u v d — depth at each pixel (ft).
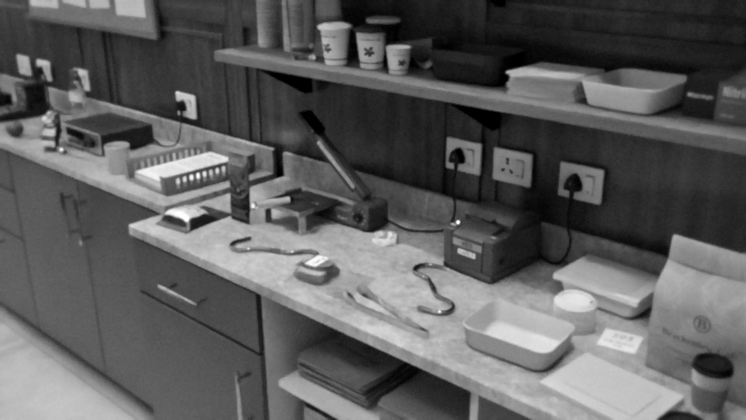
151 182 7.997
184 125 9.334
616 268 5.632
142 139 9.381
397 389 5.806
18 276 10.550
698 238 5.534
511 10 6.054
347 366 6.090
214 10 8.489
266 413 6.355
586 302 5.110
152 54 9.600
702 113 4.629
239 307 6.143
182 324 6.837
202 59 8.933
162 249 6.706
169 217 6.956
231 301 6.198
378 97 7.247
